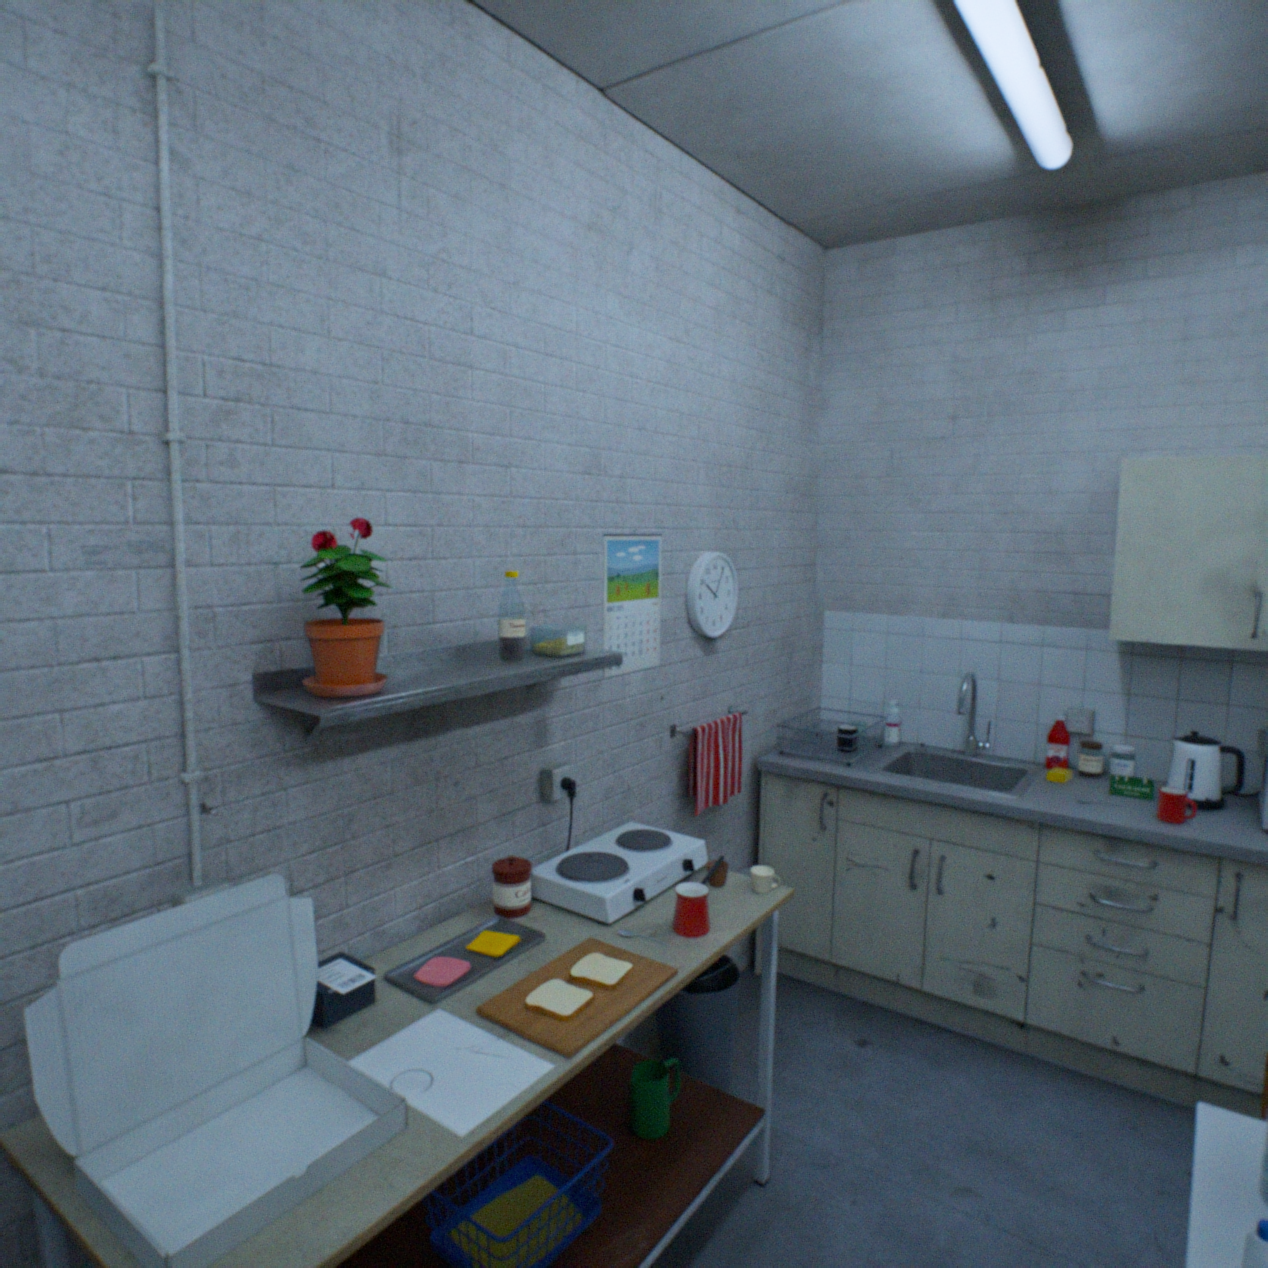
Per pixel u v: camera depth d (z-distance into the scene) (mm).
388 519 1823
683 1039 2600
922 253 3336
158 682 1448
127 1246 1061
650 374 2582
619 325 2436
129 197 1347
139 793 1435
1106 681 3088
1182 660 2941
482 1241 1808
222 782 1558
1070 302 3048
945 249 3284
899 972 3053
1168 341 2883
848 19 1921
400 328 1809
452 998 1673
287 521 1627
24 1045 1312
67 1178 1180
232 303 1503
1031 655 3232
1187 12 1852
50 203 1256
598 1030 1550
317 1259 1059
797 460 3486
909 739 3540
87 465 1330
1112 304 2971
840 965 3258
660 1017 2659
